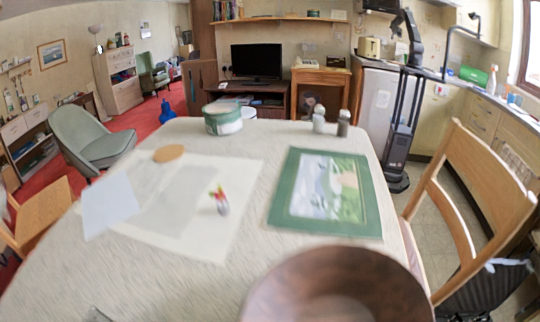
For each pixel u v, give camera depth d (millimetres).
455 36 1413
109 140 1324
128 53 3214
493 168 339
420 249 1047
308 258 256
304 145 607
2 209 121
